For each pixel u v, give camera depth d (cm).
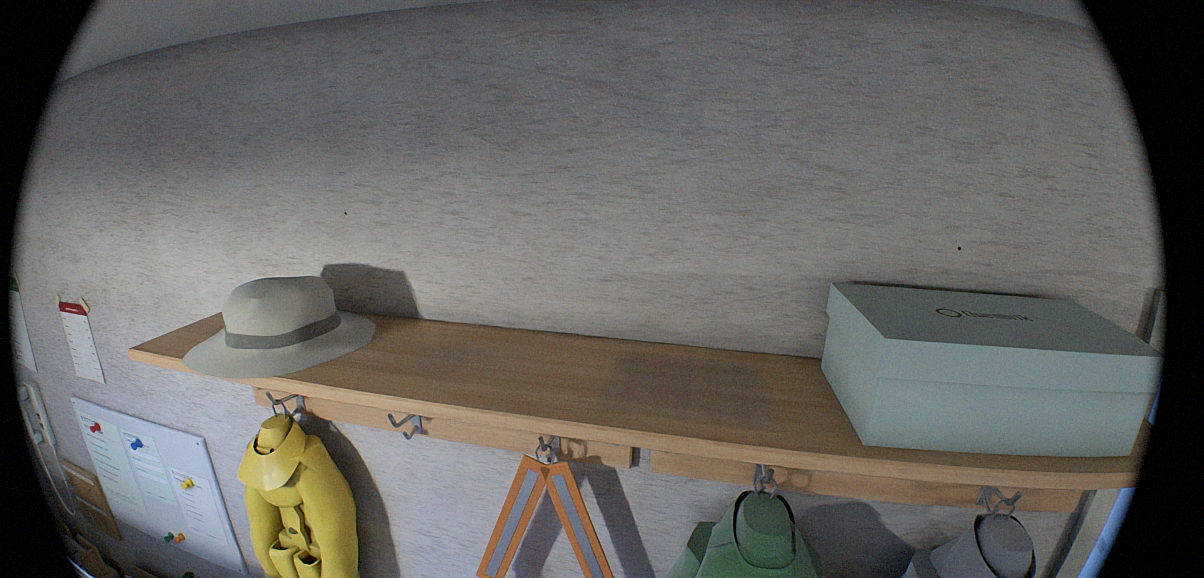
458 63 68.7
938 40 54.8
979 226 59.8
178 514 117.4
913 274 63.4
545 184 71.1
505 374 63.2
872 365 47.3
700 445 49.9
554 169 70.1
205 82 78.8
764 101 61.6
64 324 109.3
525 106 68.4
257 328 63.9
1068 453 44.7
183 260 91.7
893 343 44.8
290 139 78.2
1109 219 55.0
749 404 56.8
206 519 114.1
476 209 74.6
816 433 51.0
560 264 74.2
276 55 74.4
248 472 82.2
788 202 64.5
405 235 78.6
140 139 85.8
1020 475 43.3
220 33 74.1
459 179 73.8
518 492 79.7
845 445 48.9
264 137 79.2
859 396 51.2
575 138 68.2
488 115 70.0
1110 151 52.7
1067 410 43.5
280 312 65.3
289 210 82.2
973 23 53.2
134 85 82.7
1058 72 52.0
